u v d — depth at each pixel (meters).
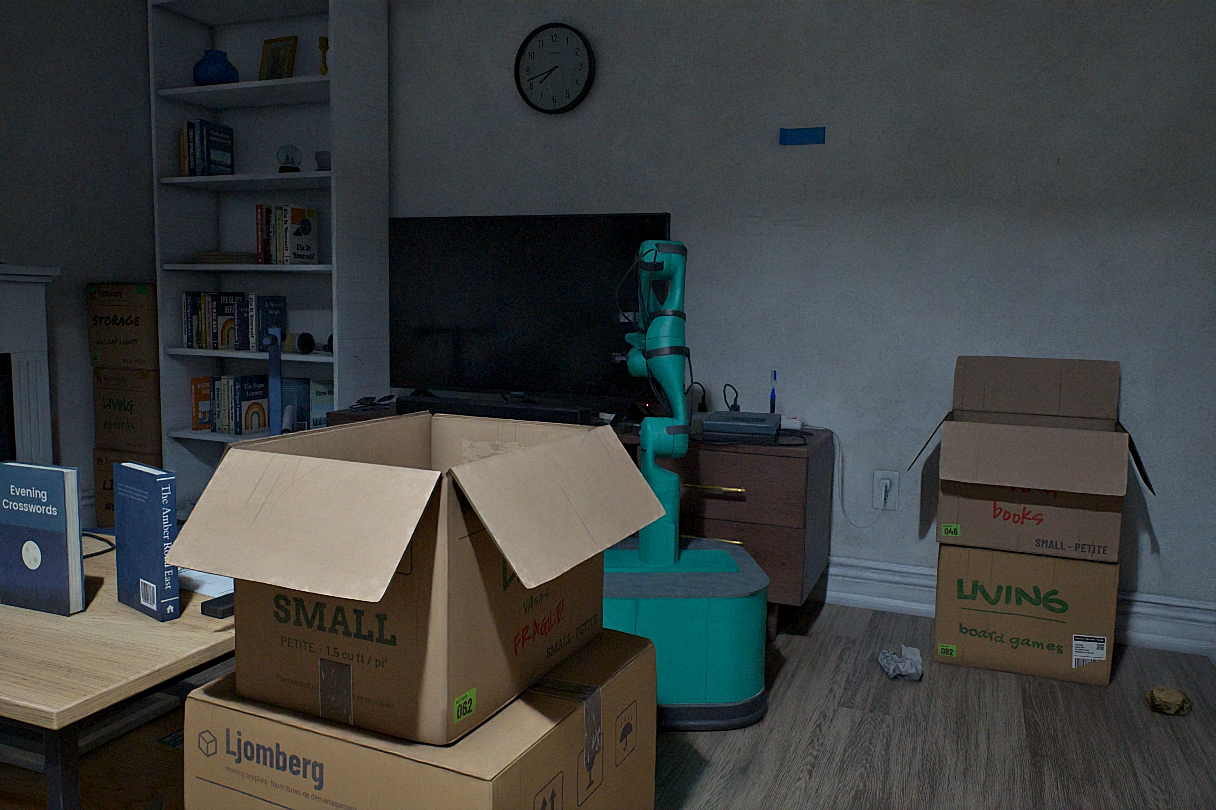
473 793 0.958
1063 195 2.487
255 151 3.455
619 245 2.709
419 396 2.840
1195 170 2.367
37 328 3.017
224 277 3.569
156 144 3.270
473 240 2.892
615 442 1.312
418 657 1.003
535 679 1.179
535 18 3.020
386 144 3.230
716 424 2.400
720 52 2.801
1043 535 2.225
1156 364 2.441
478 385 2.934
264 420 3.443
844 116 2.682
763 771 1.784
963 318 2.611
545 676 1.209
